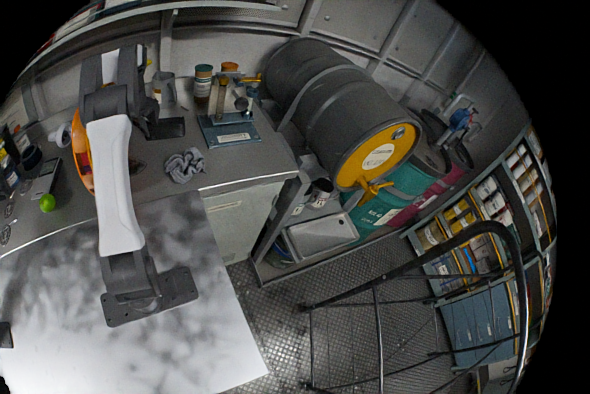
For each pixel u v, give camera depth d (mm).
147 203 485
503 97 664
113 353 339
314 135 689
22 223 387
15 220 377
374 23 656
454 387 1356
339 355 1334
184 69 726
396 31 672
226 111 616
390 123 499
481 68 732
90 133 233
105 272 270
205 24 538
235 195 677
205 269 457
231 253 1142
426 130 1118
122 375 326
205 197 628
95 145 241
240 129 672
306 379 1228
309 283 1504
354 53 876
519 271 237
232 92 551
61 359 292
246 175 611
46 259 364
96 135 237
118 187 265
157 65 653
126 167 290
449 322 1468
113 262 281
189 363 372
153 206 486
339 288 1538
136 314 376
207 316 419
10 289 294
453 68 964
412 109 1479
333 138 615
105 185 256
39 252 363
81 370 300
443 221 1430
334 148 624
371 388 1266
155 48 578
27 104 363
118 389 311
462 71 964
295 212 1056
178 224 483
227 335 412
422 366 1404
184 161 552
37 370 251
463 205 1256
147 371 344
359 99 547
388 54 831
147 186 530
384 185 735
